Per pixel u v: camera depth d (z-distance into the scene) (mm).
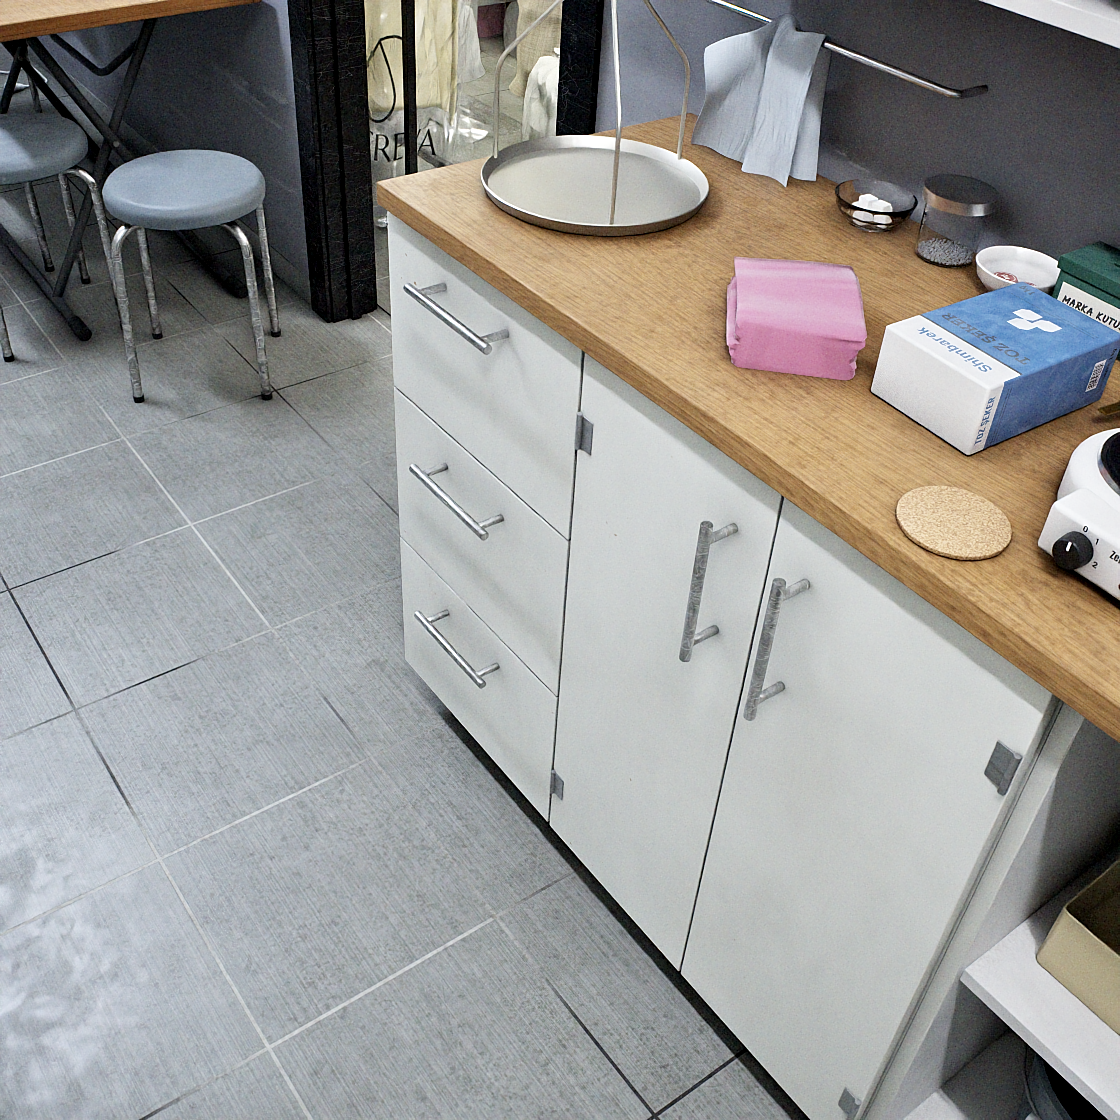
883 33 1357
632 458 1206
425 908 1676
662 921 1515
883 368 1080
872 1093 1284
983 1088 1407
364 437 2548
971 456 1034
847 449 1032
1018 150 1272
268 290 2767
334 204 2732
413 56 2940
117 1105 1435
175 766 1845
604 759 1487
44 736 1875
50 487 2363
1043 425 1079
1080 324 1083
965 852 1007
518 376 1330
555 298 1213
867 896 1142
